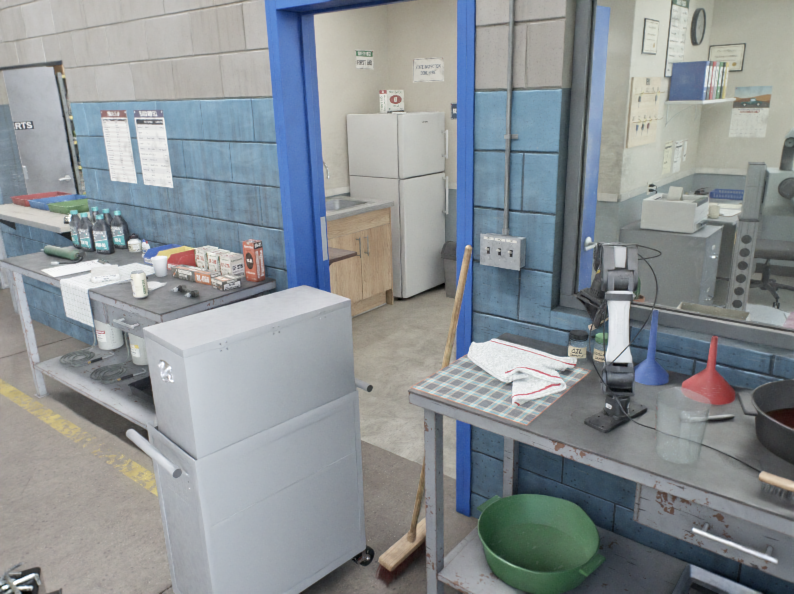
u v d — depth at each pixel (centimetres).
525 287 226.2
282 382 198.1
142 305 279.5
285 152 286.2
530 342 225.9
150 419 315.9
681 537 151.9
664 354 200.5
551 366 201.6
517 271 226.7
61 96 672.9
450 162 562.7
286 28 273.8
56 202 476.5
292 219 294.8
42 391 394.4
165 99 337.1
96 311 315.1
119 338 409.1
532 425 169.6
